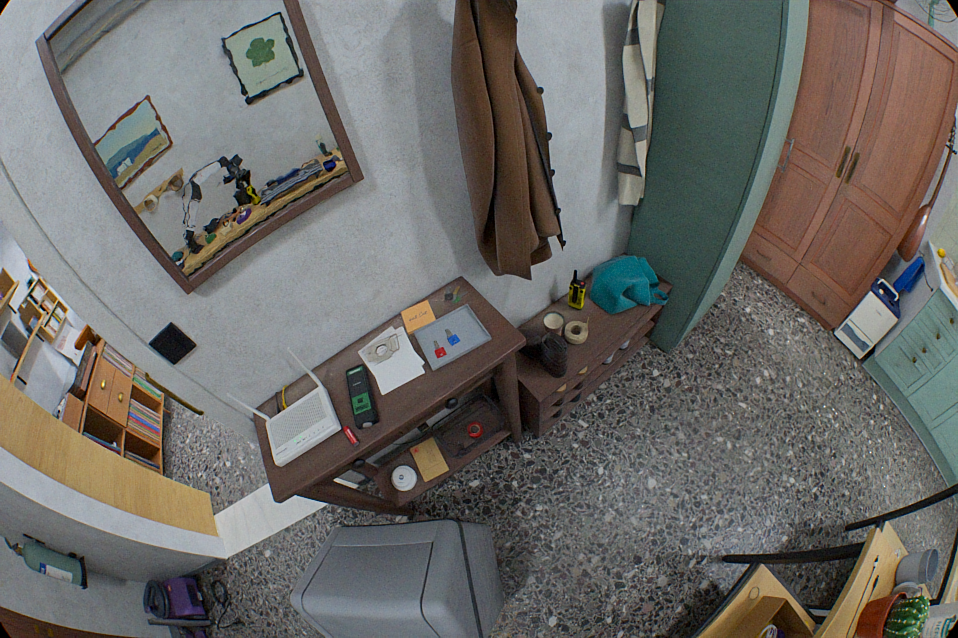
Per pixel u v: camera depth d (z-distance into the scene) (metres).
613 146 0.906
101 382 1.065
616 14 0.557
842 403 0.996
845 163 0.743
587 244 1.178
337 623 0.392
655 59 0.644
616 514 1.088
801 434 1.015
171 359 0.480
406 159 0.585
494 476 1.293
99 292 0.305
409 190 0.635
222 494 1.331
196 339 0.511
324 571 0.486
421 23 0.406
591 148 0.858
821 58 0.528
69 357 0.985
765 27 0.337
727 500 0.979
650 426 1.291
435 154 0.614
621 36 0.618
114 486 0.660
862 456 0.763
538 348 1.052
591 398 1.440
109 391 1.121
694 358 1.445
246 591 0.961
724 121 0.646
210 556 0.969
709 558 0.848
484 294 1.002
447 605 0.404
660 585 0.844
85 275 0.269
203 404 0.587
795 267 1.355
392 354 0.737
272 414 0.680
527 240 0.662
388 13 0.365
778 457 1.001
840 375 1.092
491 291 1.013
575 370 1.065
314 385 0.717
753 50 0.417
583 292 1.129
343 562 0.519
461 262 0.859
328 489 0.690
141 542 0.612
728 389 1.294
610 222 1.181
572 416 1.403
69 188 0.180
